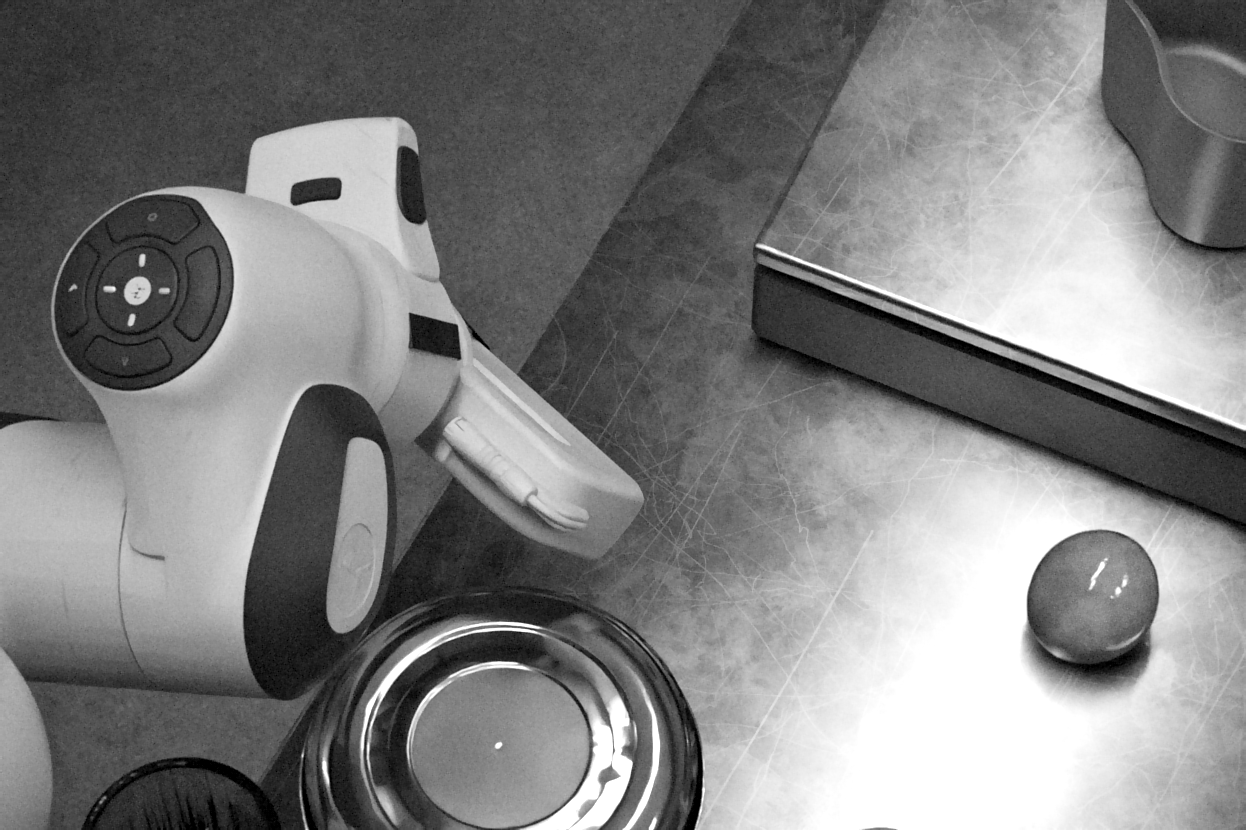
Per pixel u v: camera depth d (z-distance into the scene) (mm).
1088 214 1587
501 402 1400
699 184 1694
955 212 1587
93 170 2790
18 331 2714
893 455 1619
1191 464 1568
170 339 1218
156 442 1231
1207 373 1545
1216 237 1561
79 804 2515
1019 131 1610
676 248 1676
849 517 1602
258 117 2816
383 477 1291
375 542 1287
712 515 1603
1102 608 1522
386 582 1296
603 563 1590
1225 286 1568
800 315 1607
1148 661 1566
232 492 1238
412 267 1351
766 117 1714
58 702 2555
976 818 1528
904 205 1589
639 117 2817
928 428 1626
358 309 1291
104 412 1237
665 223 1683
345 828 1387
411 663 1422
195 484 1235
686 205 1688
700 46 2852
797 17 1744
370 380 1317
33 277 2739
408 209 1366
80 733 2543
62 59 2844
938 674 1563
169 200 1242
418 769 1398
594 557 1438
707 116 1714
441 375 1363
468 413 1401
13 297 2730
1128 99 1575
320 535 1248
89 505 1264
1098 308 1562
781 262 1578
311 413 1255
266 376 1240
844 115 1614
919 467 1616
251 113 2818
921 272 1571
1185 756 1543
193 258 1223
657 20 2865
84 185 2783
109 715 2550
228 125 2812
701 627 1574
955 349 1575
